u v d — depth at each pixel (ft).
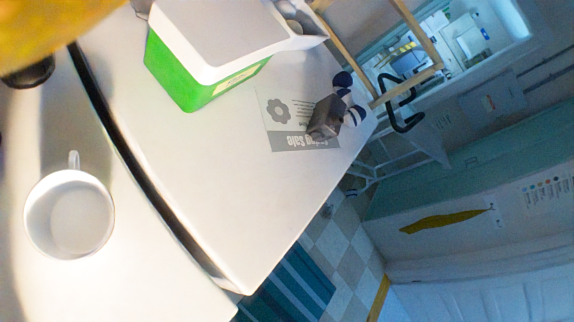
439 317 5.543
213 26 0.892
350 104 2.061
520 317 3.784
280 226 1.175
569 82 3.830
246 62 1.010
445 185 5.236
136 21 1.076
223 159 1.125
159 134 0.961
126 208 0.761
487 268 4.270
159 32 0.803
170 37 0.792
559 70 3.910
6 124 0.536
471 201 4.335
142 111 0.945
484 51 13.853
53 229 0.552
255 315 3.673
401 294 6.200
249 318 3.583
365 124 2.243
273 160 1.325
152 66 0.982
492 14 12.638
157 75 1.002
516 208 3.732
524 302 3.667
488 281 4.226
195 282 0.809
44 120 0.647
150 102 0.985
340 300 4.995
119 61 0.943
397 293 6.292
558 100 4.201
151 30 0.843
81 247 0.594
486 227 4.329
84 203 0.656
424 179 6.163
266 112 1.437
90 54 0.853
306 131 1.584
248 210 1.099
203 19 0.871
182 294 0.757
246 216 1.079
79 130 0.735
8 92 0.562
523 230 3.764
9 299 0.371
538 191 3.311
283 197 1.264
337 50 3.363
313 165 1.521
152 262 0.743
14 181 0.513
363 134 2.132
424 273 5.520
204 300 0.797
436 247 5.408
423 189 5.810
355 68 2.473
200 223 0.928
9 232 0.451
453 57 15.917
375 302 5.660
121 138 0.950
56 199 0.590
